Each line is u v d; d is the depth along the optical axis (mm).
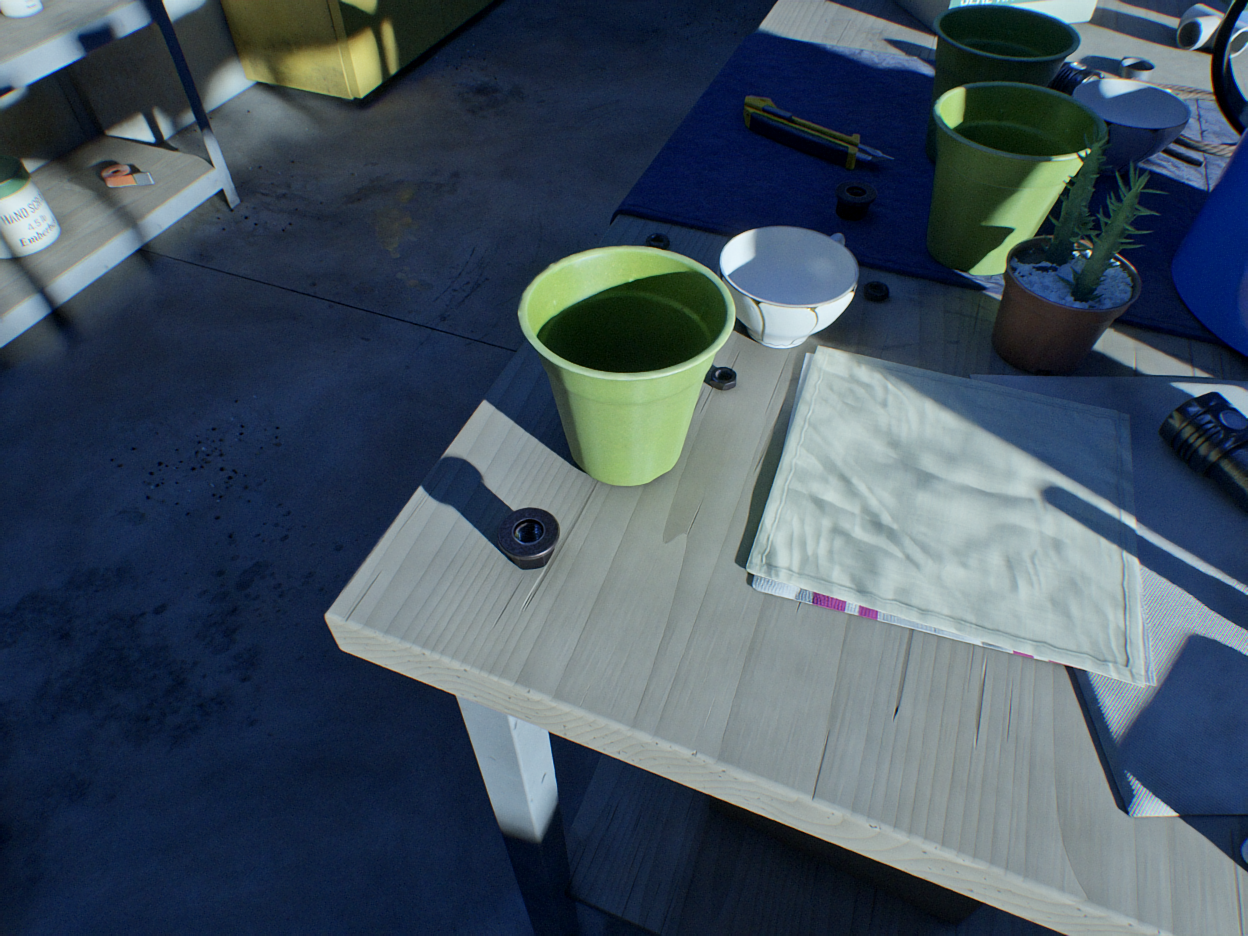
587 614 452
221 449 1706
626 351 529
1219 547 481
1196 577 467
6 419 1763
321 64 2644
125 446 1711
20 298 1847
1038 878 363
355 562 1518
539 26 3182
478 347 1921
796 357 594
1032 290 543
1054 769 395
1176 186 741
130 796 1236
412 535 488
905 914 932
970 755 400
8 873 1164
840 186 699
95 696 1342
